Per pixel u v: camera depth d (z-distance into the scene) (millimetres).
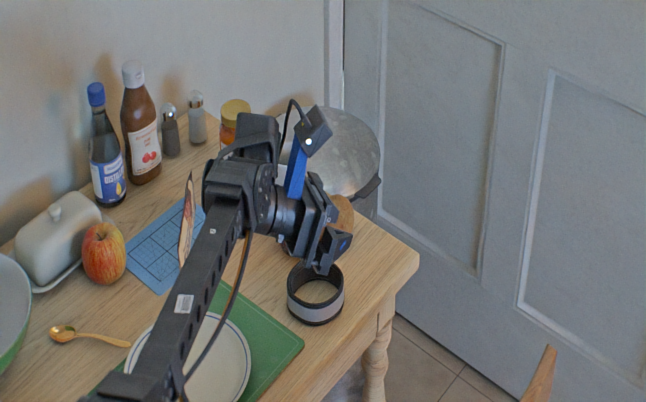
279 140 1207
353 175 1939
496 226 2171
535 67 1922
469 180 2193
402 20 2150
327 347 1426
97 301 1494
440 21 2070
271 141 1153
